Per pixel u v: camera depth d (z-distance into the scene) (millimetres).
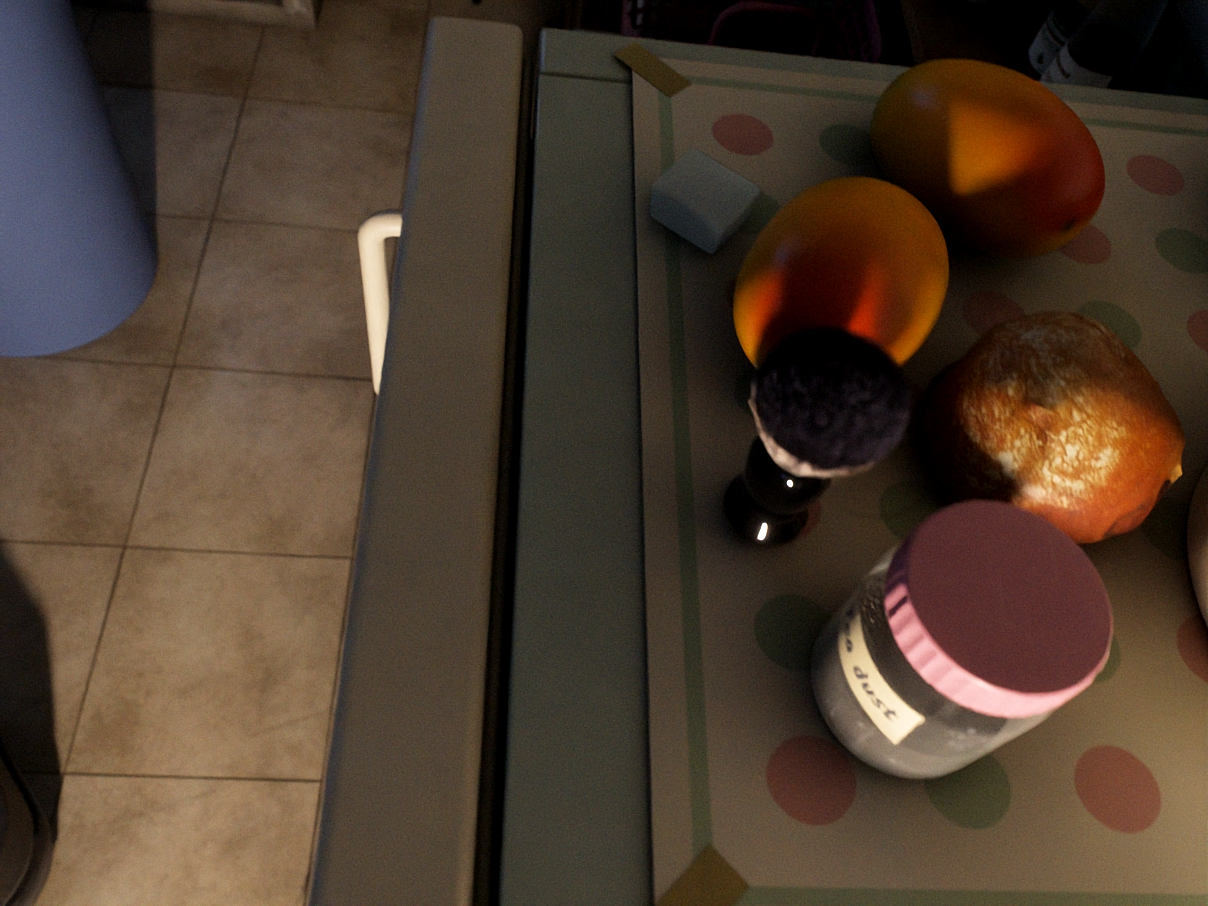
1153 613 416
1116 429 389
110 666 1727
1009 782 371
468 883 334
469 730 358
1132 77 996
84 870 1562
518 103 534
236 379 2052
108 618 1769
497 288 463
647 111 535
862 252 400
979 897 349
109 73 2452
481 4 2764
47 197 1749
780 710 374
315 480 1957
